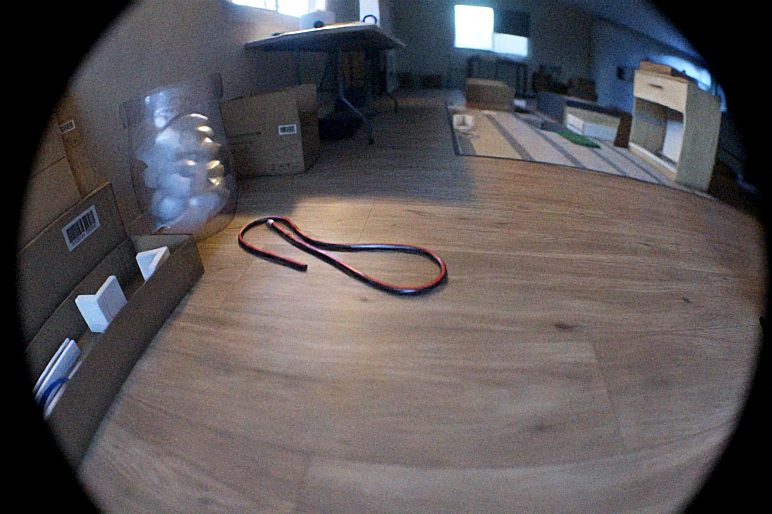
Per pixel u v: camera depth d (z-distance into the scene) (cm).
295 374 59.9
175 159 86.2
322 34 143.0
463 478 42.7
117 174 87.8
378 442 48.6
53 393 44.4
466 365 61.1
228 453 45.0
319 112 294.3
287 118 137.8
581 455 42.8
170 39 93.4
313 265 89.6
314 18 148.7
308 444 47.9
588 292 77.3
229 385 56.8
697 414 42.2
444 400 54.9
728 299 69.4
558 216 113.6
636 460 39.1
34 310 46.0
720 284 76.3
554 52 572.1
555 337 65.5
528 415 50.9
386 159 168.7
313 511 38.4
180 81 110.1
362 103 356.2
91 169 74.2
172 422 48.2
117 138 83.5
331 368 61.2
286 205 123.7
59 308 54.4
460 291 79.4
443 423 51.1
